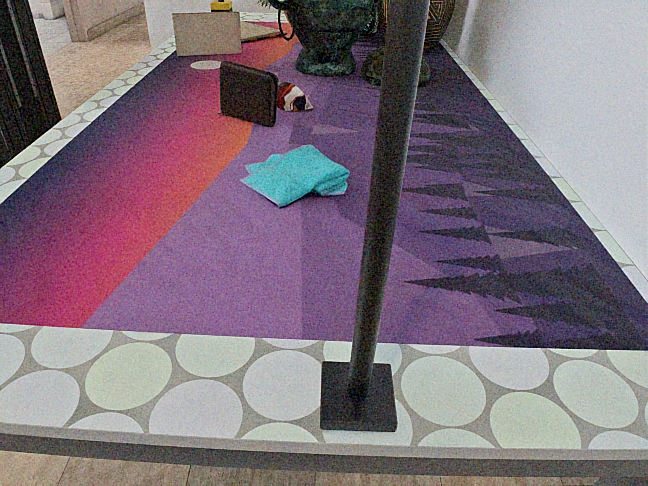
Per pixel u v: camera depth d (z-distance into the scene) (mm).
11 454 1067
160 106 901
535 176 710
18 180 648
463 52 1268
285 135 802
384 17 1301
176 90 983
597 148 619
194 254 521
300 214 596
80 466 1055
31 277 478
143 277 486
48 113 1191
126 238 541
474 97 1014
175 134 791
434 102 974
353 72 1135
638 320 457
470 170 717
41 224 559
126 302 454
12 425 345
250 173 678
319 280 492
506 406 372
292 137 796
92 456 388
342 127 840
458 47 1319
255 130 816
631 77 548
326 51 1073
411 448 344
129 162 701
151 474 1049
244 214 592
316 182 617
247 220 581
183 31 1176
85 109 882
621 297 485
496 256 537
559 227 593
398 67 209
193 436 343
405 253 536
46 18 5329
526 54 857
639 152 532
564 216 616
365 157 741
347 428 347
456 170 715
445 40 1470
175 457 382
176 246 532
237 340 421
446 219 599
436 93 1025
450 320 450
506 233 577
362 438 346
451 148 783
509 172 717
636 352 422
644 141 523
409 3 192
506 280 502
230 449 352
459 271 512
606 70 601
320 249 537
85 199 609
